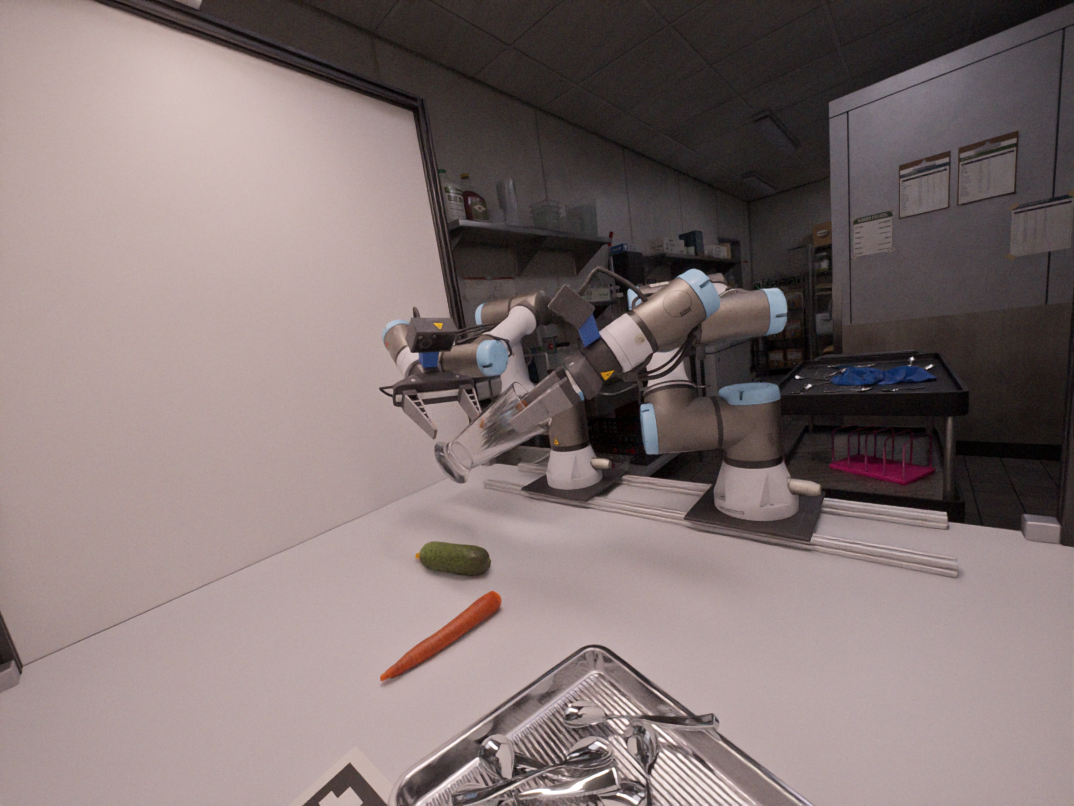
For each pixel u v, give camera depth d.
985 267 2.442
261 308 0.846
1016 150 2.266
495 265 2.622
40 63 0.626
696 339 0.571
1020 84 2.212
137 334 0.707
